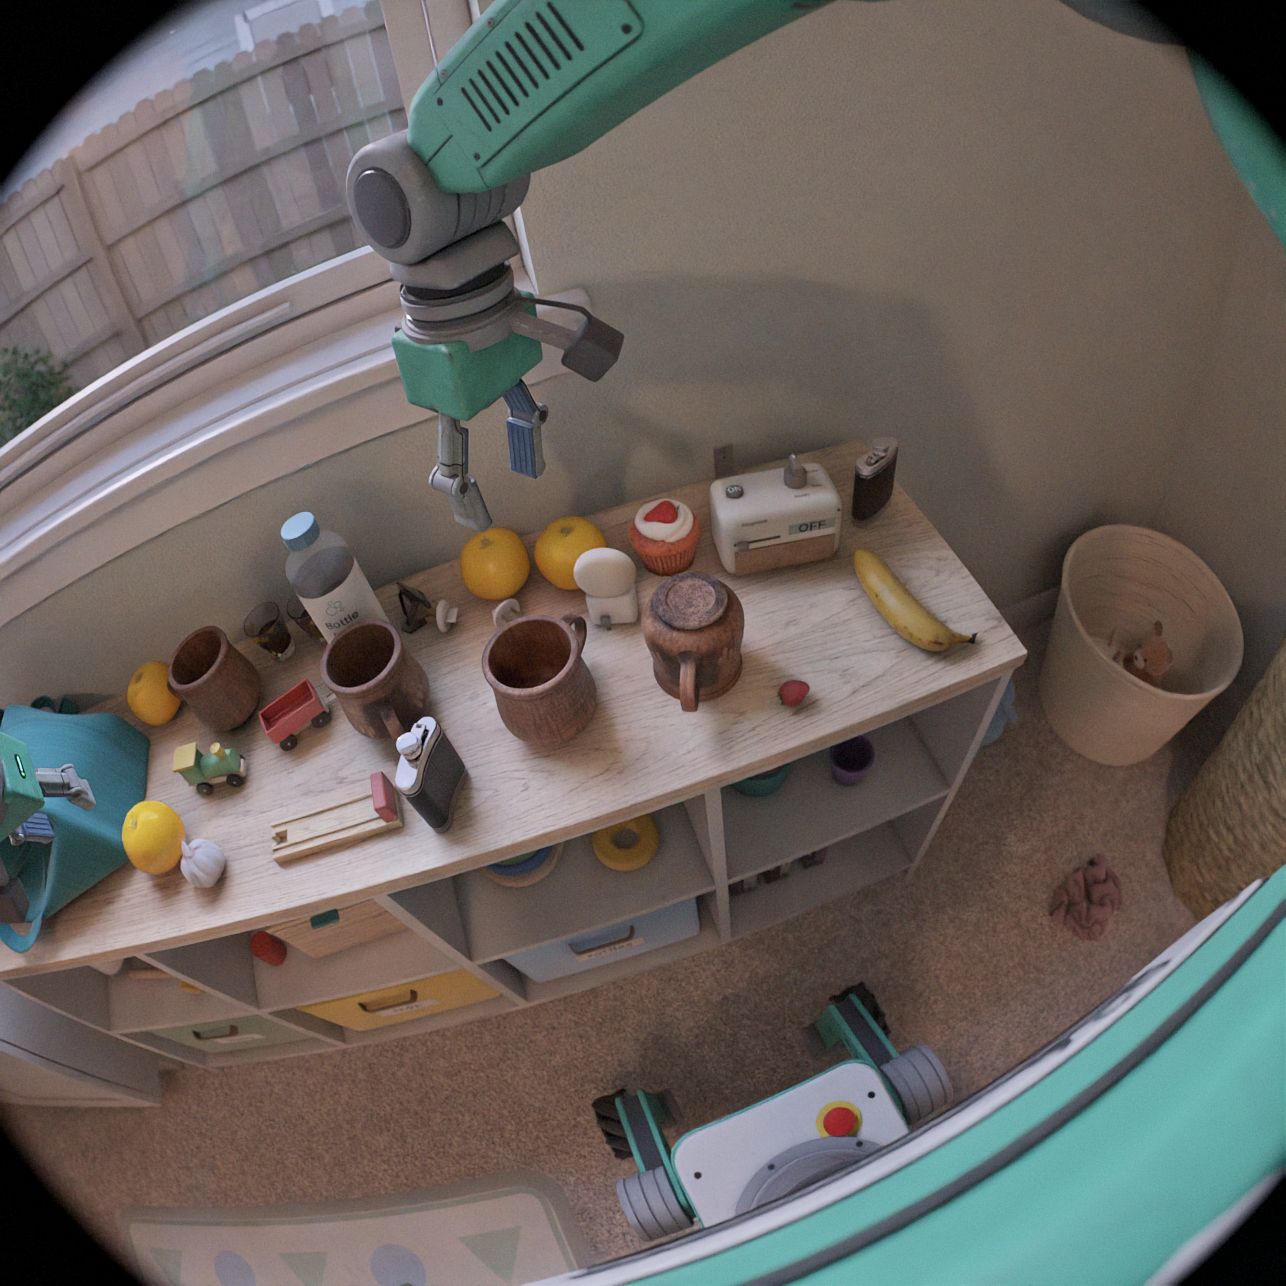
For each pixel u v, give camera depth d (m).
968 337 0.839
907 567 0.764
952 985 1.048
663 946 1.093
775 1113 0.642
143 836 0.581
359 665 0.701
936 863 1.181
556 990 1.064
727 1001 1.088
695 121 0.549
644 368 0.754
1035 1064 0.168
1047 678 1.284
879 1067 0.728
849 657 0.704
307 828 0.637
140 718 0.710
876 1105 0.631
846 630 0.723
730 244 0.665
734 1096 0.990
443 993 0.972
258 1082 1.026
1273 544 0.987
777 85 0.533
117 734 0.674
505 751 0.683
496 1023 1.096
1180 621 1.218
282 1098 1.010
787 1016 1.061
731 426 0.850
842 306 0.759
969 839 1.197
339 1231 0.849
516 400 0.451
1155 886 1.071
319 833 0.633
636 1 0.157
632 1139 0.731
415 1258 0.827
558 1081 1.030
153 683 0.705
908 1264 0.064
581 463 0.825
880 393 0.875
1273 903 0.120
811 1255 0.089
